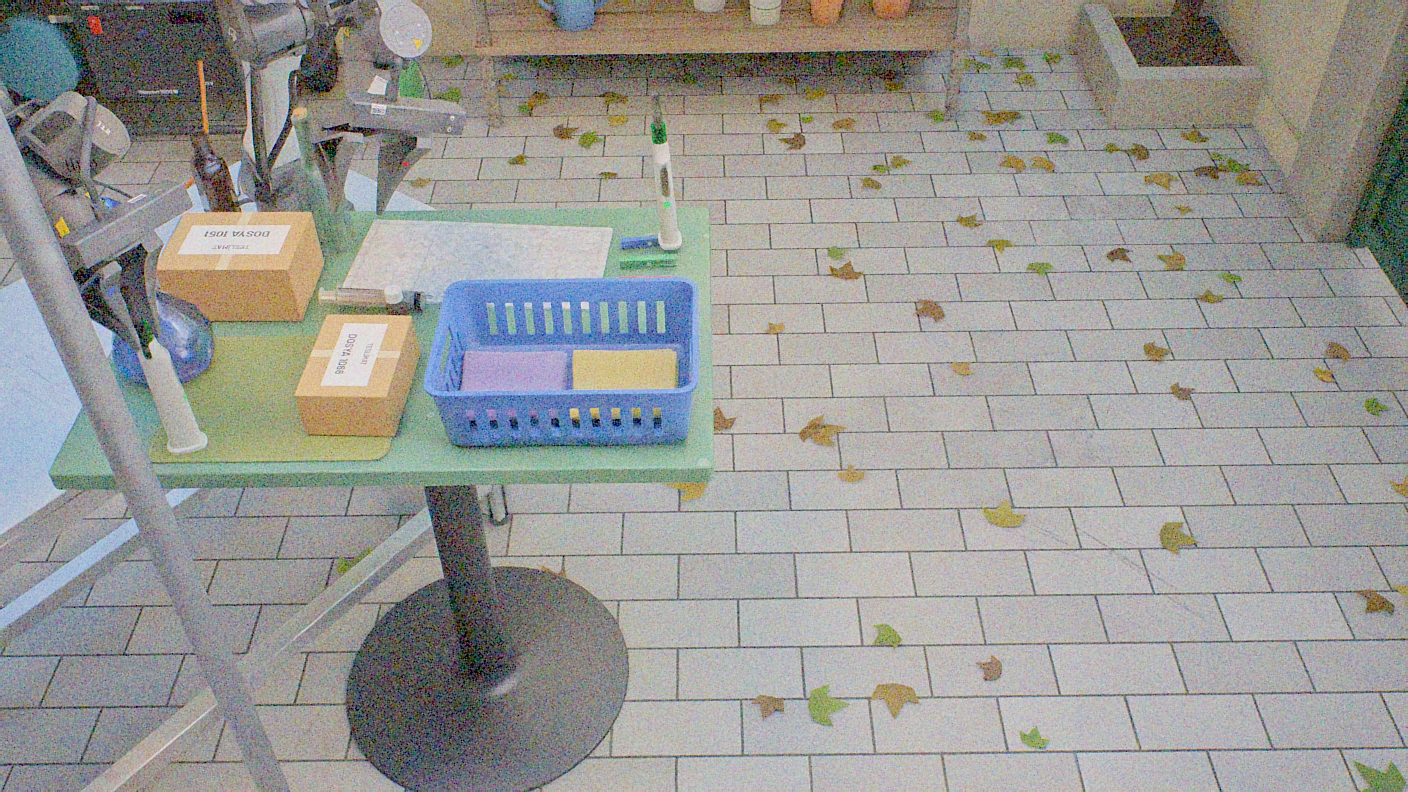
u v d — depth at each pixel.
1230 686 2.028
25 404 1.603
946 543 2.253
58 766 1.941
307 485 1.401
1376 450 2.414
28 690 2.043
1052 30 3.568
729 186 3.099
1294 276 2.814
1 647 1.974
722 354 2.637
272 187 1.667
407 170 1.425
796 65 3.542
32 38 2.981
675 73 3.515
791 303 2.760
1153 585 2.180
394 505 2.333
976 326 2.696
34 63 3.023
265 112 1.659
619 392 1.342
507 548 2.254
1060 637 2.101
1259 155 3.179
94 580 2.070
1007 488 2.350
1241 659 2.066
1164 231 2.944
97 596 2.183
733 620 2.133
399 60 1.295
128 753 1.798
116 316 1.281
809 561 2.226
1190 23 3.303
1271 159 3.165
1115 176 3.115
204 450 1.410
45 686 2.049
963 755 1.941
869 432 2.462
